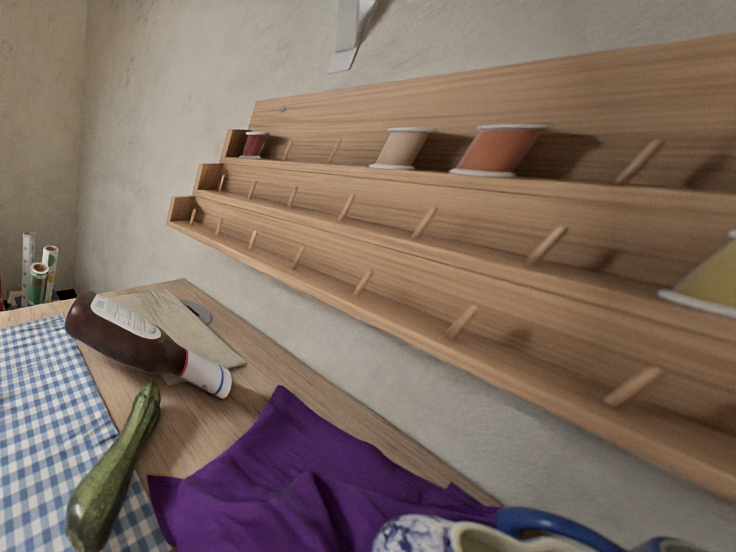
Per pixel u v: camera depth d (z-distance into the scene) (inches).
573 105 7.50
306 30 13.76
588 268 6.72
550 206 7.12
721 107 5.99
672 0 6.46
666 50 6.43
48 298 29.10
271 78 15.65
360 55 11.88
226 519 7.68
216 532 7.61
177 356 12.57
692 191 5.75
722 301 4.98
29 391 12.55
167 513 8.42
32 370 13.69
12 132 44.91
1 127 44.02
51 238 56.07
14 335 16.08
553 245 6.67
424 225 8.63
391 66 11.01
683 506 6.81
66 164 50.45
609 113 7.08
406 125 10.54
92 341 12.54
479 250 7.88
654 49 6.54
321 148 13.31
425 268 8.23
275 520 7.61
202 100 20.78
